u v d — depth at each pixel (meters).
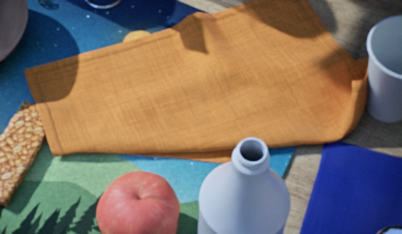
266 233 0.841
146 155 1.028
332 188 1.004
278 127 1.035
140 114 1.045
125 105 1.055
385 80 0.977
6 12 1.120
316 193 1.001
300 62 1.082
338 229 0.979
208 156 1.026
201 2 1.151
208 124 1.040
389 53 1.036
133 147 1.021
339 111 1.058
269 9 1.141
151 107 1.052
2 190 0.993
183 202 0.997
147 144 1.021
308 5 1.144
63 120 1.040
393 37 1.016
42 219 0.985
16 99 1.072
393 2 1.146
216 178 0.850
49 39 1.118
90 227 0.980
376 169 1.016
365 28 1.125
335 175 1.013
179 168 1.019
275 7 1.143
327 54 1.093
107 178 1.013
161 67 1.092
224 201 0.832
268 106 1.054
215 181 0.849
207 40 1.097
